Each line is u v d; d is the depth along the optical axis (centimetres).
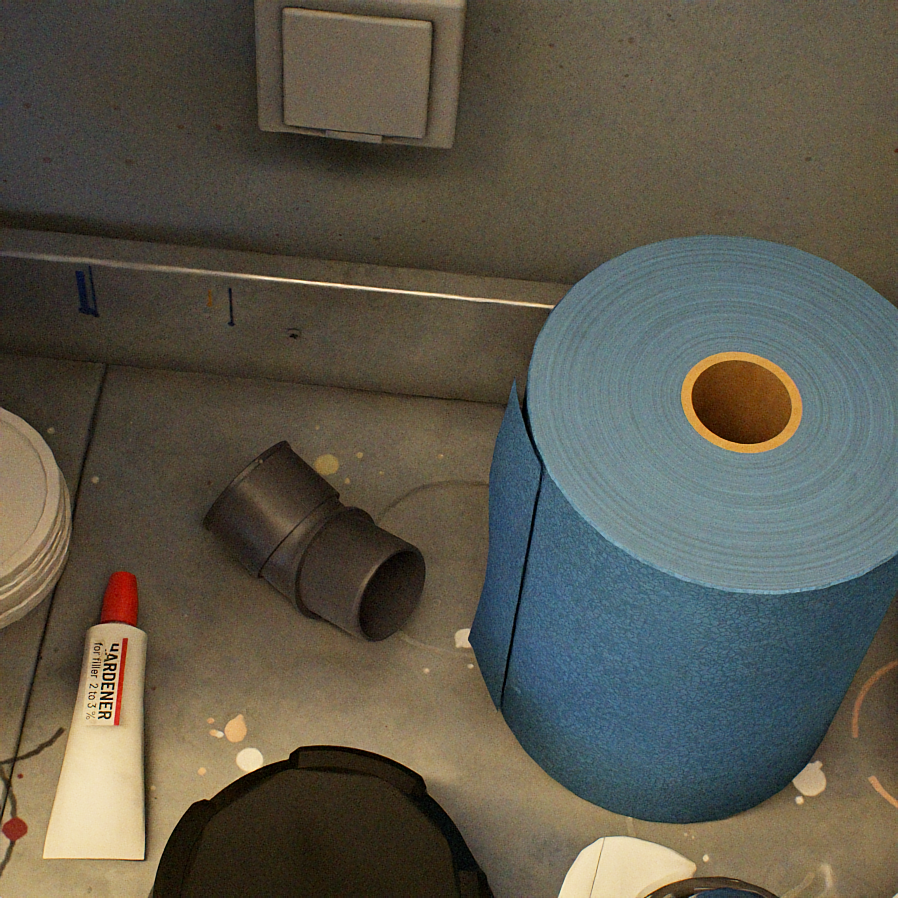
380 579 92.3
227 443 98.2
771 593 70.1
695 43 82.5
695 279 78.2
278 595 93.3
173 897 77.6
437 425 99.5
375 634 90.0
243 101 87.8
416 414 99.8
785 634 72.9
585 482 72.3
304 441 98.5
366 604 91.9
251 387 100.2
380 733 89.4
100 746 86.4
